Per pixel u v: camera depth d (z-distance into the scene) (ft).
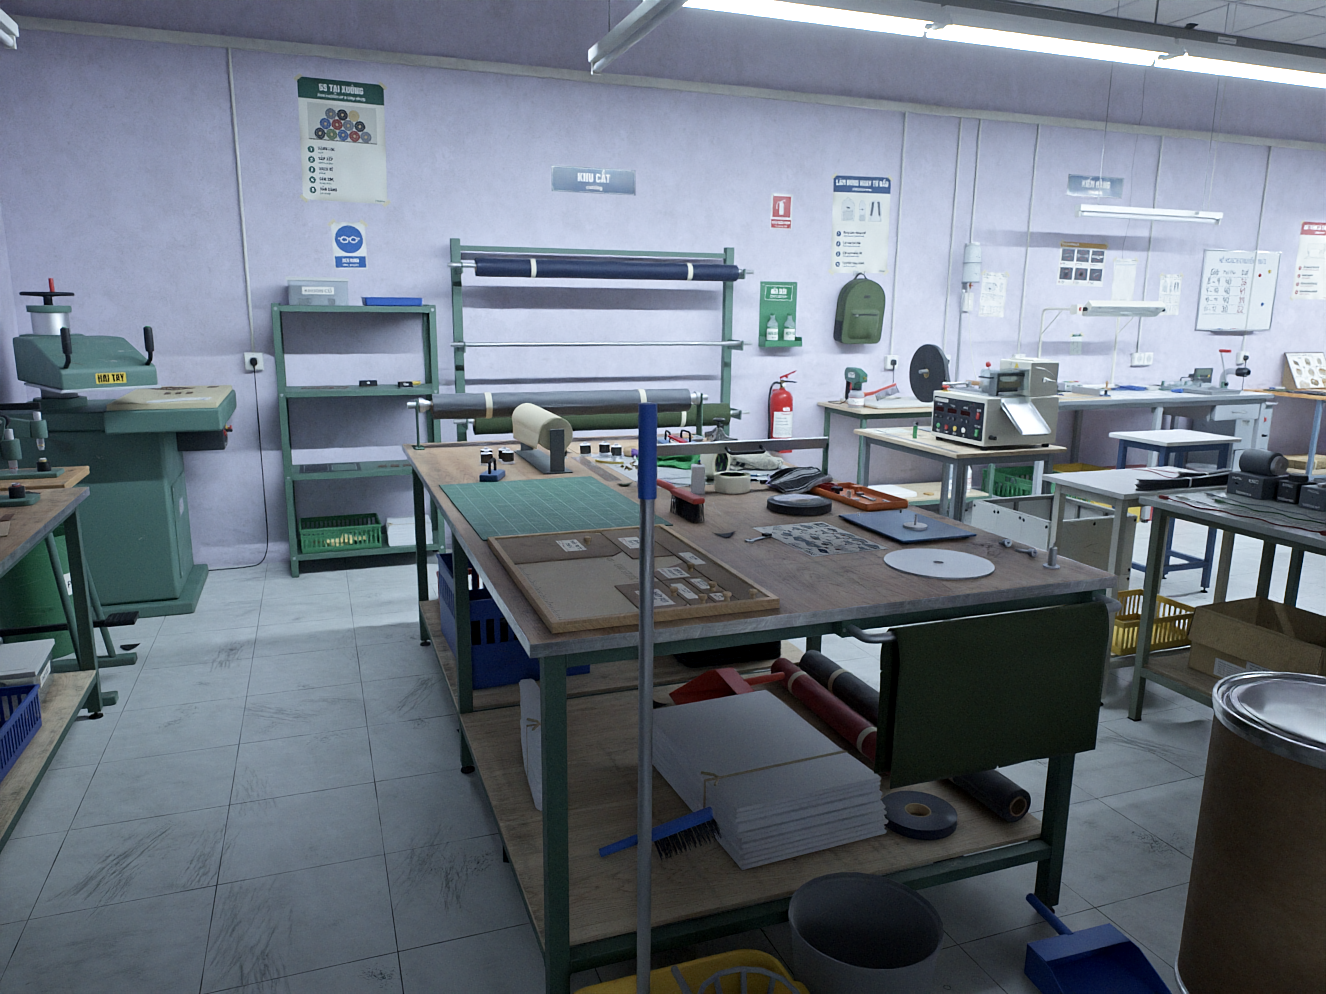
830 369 20.042
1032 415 13.403
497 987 6.496
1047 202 21.106
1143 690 10.725
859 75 18.913
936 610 6.321
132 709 10.812
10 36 9.608
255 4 15.057
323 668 12.072
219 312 15.770
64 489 10.098
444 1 16.004
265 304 15.989
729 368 18.793
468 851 8.096
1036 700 6.261
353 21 15.588
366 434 16.996
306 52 15.356
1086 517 13.291
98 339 13.090
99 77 14.536
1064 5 20.044
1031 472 21.725
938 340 20.841
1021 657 6.124
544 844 5.732
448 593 10.824
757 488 9.715
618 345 17.264
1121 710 11.072
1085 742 6.498
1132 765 9.745
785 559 7.027
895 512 8.479
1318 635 10.173
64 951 6.807
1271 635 9.582
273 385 16.290
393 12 15.768
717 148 18.194
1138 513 20.703
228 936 6.986
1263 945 5.860
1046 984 6.444
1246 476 10.355
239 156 15.410
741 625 5.687
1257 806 5.807
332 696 11.224
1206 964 6.242
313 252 16.085
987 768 6.219
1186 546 18.730
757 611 5.833
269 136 15.502
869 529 7.994
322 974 6.603
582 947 5.998
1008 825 7.385
